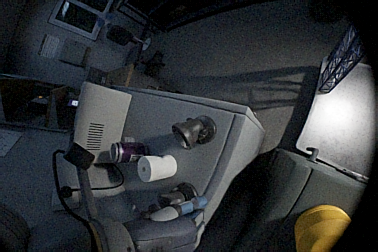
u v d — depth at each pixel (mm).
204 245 290
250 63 920
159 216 108
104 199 380
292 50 661
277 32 742
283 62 716
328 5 335
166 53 1887
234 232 353
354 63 182
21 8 1011
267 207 201
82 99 404
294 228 125
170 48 1830
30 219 185
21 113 718
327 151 378
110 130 510
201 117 252
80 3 1643
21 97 785
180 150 292
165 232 91
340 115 347
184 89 1469
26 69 1440
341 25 365
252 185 769
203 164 241
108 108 480
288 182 160
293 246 115
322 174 121
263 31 834
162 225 96
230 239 320
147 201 352
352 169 265
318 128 429
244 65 960
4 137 389
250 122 234
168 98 356
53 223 56
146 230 86
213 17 1274
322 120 417
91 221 75
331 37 436
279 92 733
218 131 230
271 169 484
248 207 524
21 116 675
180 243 90
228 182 265
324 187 113
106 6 1980
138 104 488
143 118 441
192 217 120
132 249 66
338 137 345
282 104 711
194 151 263
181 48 1632
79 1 1629
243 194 653
